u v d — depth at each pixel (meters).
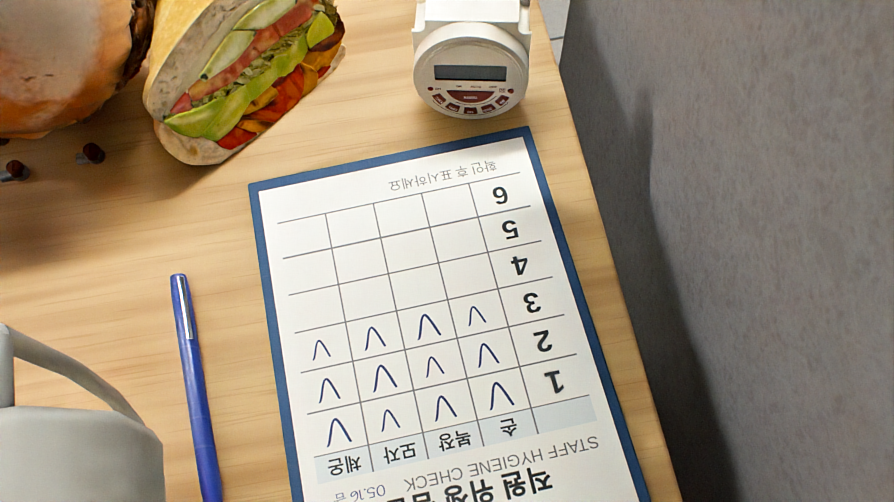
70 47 0.303
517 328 0.334
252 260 0.357
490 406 0.321
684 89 0.328
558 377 0.325
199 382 0.326
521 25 0.335
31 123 0.330
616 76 0.420
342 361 0.332
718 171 0.308
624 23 0.392
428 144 0.378
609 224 0.487
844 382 0.240
